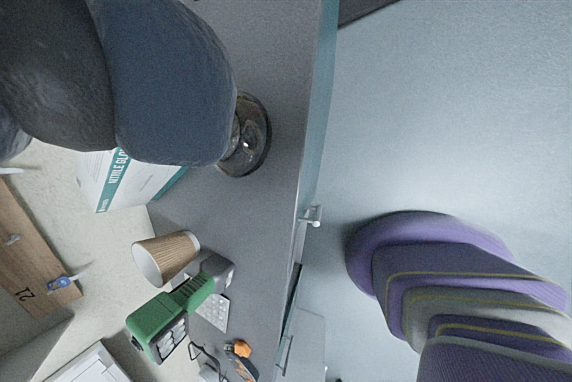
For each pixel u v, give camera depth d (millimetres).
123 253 369
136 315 167
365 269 776
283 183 183
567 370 196
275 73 144
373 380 1222
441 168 610
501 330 333
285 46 132
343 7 539
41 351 236
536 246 554
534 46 420
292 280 900
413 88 569
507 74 459
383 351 1074
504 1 418
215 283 259
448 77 518
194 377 766
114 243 348
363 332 1102
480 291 397
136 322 161
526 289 356
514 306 340
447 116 552
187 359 684
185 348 656
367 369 1211
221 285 268
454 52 493
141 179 221
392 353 1043
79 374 317
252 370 414
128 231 370
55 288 255
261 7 129
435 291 441
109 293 357
